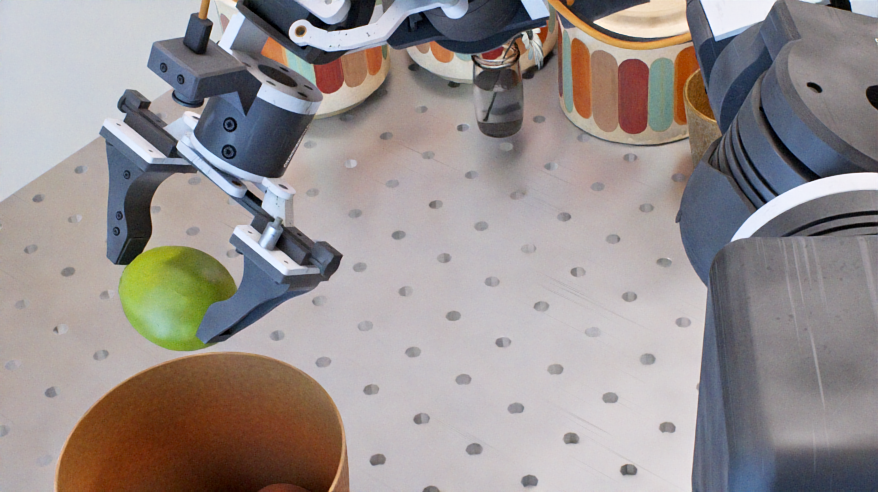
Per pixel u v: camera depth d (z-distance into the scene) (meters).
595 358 1.171
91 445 0.973
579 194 1.321
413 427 1.133
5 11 1.614
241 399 1.018
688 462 1.086
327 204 1.339
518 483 1.084
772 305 0.459
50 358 1.220
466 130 1.416
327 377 1.179
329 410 0.963
